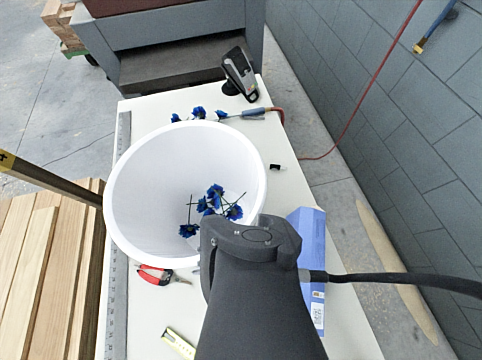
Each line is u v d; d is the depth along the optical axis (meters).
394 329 1.084
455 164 0.824
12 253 0.926
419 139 0.950
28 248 0.912
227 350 0.064
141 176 0.359
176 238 0.453
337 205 1.424
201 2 0.765
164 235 0.400
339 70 1.402
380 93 1.107
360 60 1.193
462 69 0.729
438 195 0.923
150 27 0.799
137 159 0.338
